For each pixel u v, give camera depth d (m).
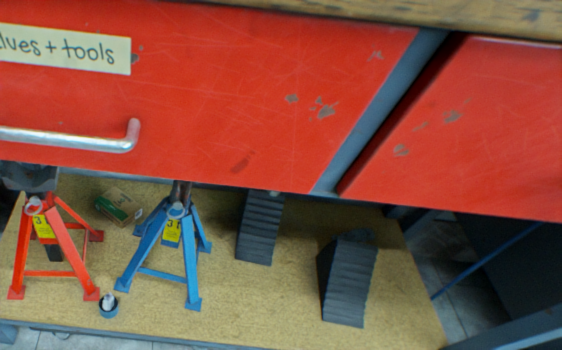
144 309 0.751
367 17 0.191
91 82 0.255
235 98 0.254
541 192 0.301
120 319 0.735
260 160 0.301
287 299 0.788
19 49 0.239
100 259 0.818
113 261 0.817
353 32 0.211
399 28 0.207
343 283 0.767
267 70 0.235
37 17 0.221
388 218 0.956
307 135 0.275
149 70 0.243
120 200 0.882
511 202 0.314
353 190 0.320
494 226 0.751
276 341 0.728
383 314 0.782
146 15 0.214
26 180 0.566
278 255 0.858
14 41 0.235
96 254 0.826
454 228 1.031
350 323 0.755
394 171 0.297
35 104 0.275
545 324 0.549
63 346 0.915
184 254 0.671
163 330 0.726
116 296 0.765
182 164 0.314
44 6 0.215
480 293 1.097
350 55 0.222
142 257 0.697
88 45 0.232
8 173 0.546
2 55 0.244
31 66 0.249
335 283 0.766
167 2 0.207
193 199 0.950
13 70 0.253
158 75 0.245
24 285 0.762
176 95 0.257
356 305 0.761
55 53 0.239
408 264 0.868
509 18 0.184
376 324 0.766
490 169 0.286
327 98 0.248
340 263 0.764
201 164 0.311
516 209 0.321
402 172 0.297
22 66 0.250
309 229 0.914
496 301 1.083
